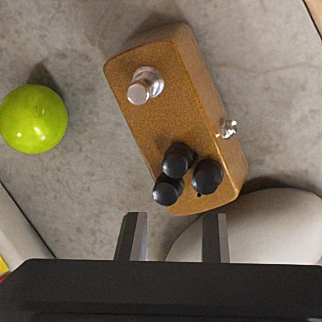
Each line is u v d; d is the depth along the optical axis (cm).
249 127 40.3
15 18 41.1
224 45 38.8
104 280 22.5
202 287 22.1
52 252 47.1
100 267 23.1
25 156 44.6
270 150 40.5
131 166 43.1
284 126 39.8
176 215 39.7
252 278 22.5
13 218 45.2
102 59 40.8
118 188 43.9
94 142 43.1
